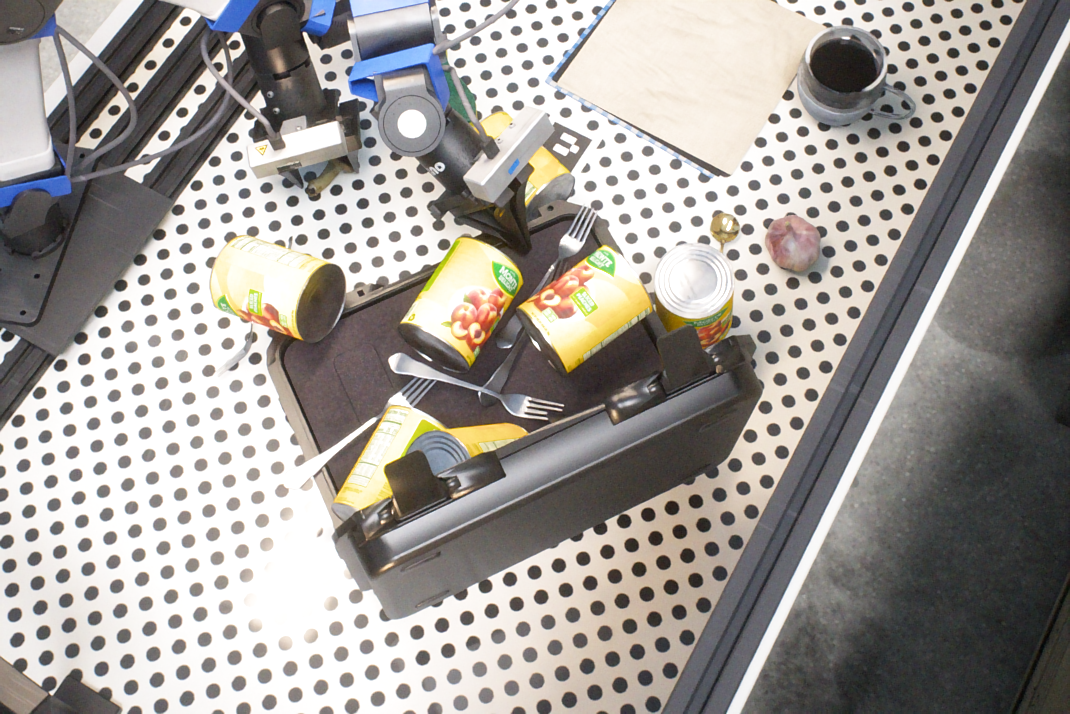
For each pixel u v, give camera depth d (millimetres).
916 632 2233
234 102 1614
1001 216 2536
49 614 1403
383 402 1396
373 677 1365
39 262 1516
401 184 1595
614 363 1405
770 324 1506
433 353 1391
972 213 924
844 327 1502
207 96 1653
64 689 1360
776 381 1479
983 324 2449
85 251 1531
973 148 951
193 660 1379
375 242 1564
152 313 1537
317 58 1671
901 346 885
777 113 1617
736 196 1573
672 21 1672
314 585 1405
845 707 2189
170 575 1415
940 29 1657
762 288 1525
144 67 1673
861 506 2321
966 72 1631
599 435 1110
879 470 2345
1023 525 2299
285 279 1367
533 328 1370
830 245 1544
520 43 1670
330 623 1389
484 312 1367
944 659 2214
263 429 1476
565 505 1169
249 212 1586
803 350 1493
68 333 1491
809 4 1679
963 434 2367
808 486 856
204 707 1360
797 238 1502
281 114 1473
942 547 2288
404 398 1394
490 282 1372
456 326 1351
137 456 1469
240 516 1438
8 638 1394
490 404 1388
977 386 2402
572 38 1670
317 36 1459
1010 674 2202
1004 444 2357
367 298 1437
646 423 1114
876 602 2254
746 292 1523
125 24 1663
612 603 1387
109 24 1705
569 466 1102
